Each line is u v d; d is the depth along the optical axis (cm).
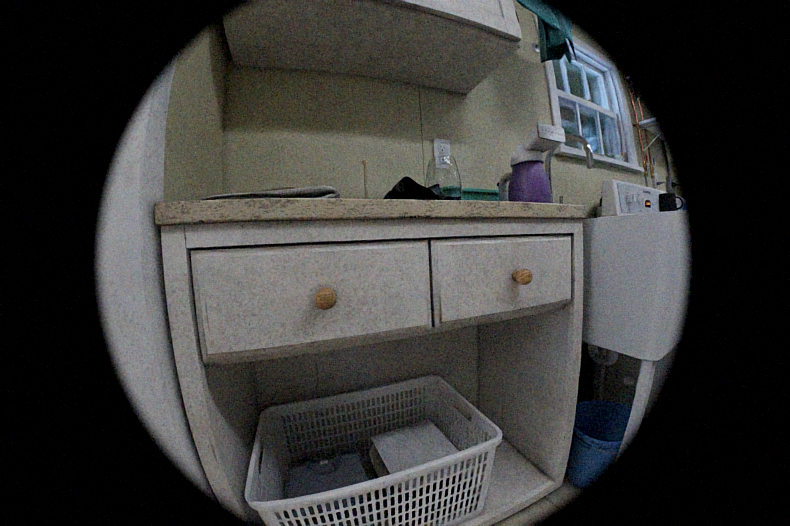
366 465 79.4
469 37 67.9
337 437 78.3
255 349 38.1
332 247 41.9
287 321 39.5
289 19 57.4
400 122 91.0
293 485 61.8
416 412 93.7
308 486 62.1
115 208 28.9
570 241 59.0
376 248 43.7
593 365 131.7
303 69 79.0
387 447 71.2
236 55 67.4
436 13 60.3
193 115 49.6
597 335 63.3
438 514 57.7
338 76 83.3
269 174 77.8
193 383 35.1
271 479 59.1
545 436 70.3
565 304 64.6
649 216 48.4
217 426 42.2
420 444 71.9
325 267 41.1
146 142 30.4
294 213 38.3
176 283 34.2
